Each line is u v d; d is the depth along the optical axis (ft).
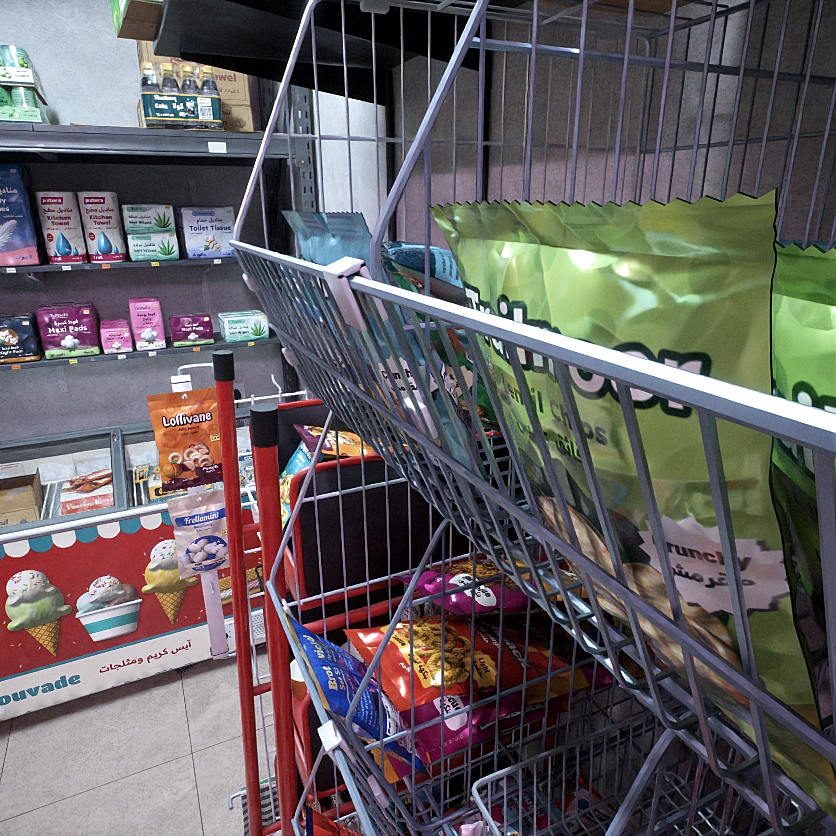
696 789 1.084
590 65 3.095
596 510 0.627
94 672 7.530
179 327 8.158
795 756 0.667
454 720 2.087
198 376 9.364
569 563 0.935
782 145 2.282
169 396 3.473
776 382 0.513
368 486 2.498
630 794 1.000
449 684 1.949
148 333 8.006
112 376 8.844
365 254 1.067
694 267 0.443
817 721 0.622
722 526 0.453
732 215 0.398
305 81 4.884
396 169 5.356
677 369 0.414
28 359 7.522
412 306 0.768
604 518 0.627
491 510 0.977
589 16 3.052
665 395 0.419
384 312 1.010
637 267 0.493
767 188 2.358
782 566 0.540
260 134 6.947
